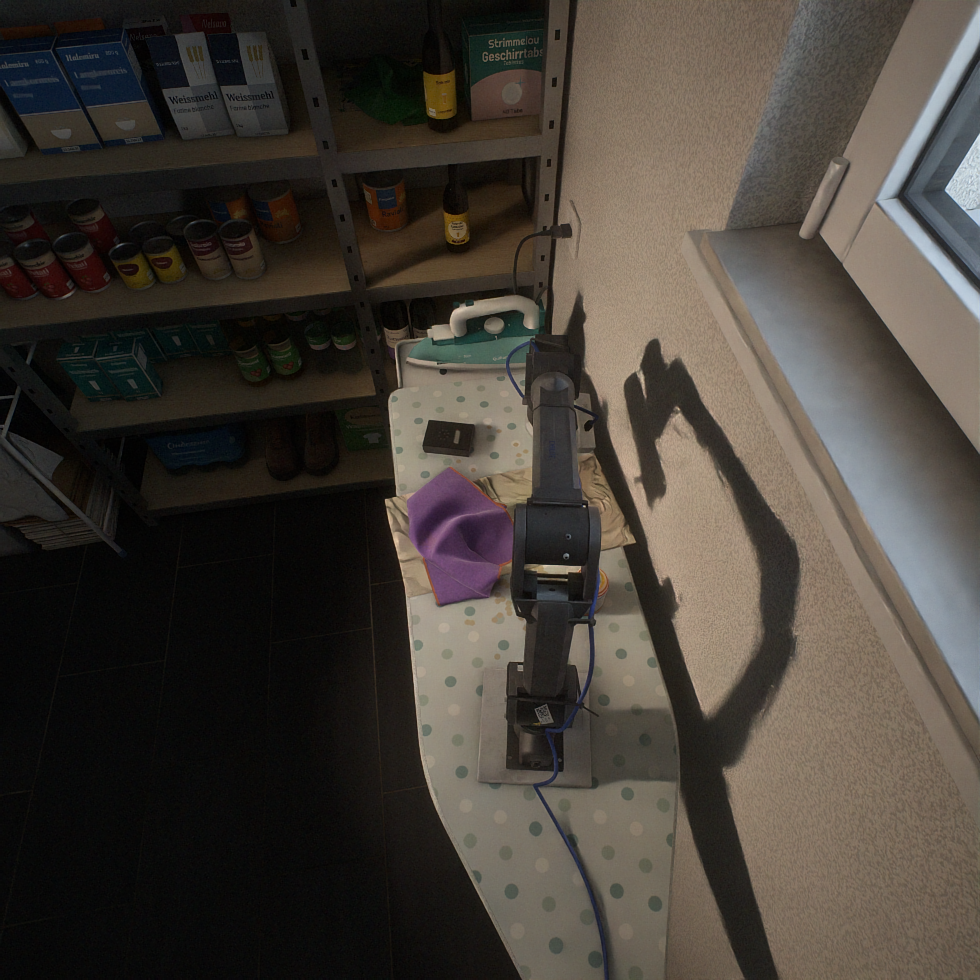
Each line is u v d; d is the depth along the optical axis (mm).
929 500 493
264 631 1925
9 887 1564
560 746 889
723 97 651
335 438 2198
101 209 1498
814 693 635
